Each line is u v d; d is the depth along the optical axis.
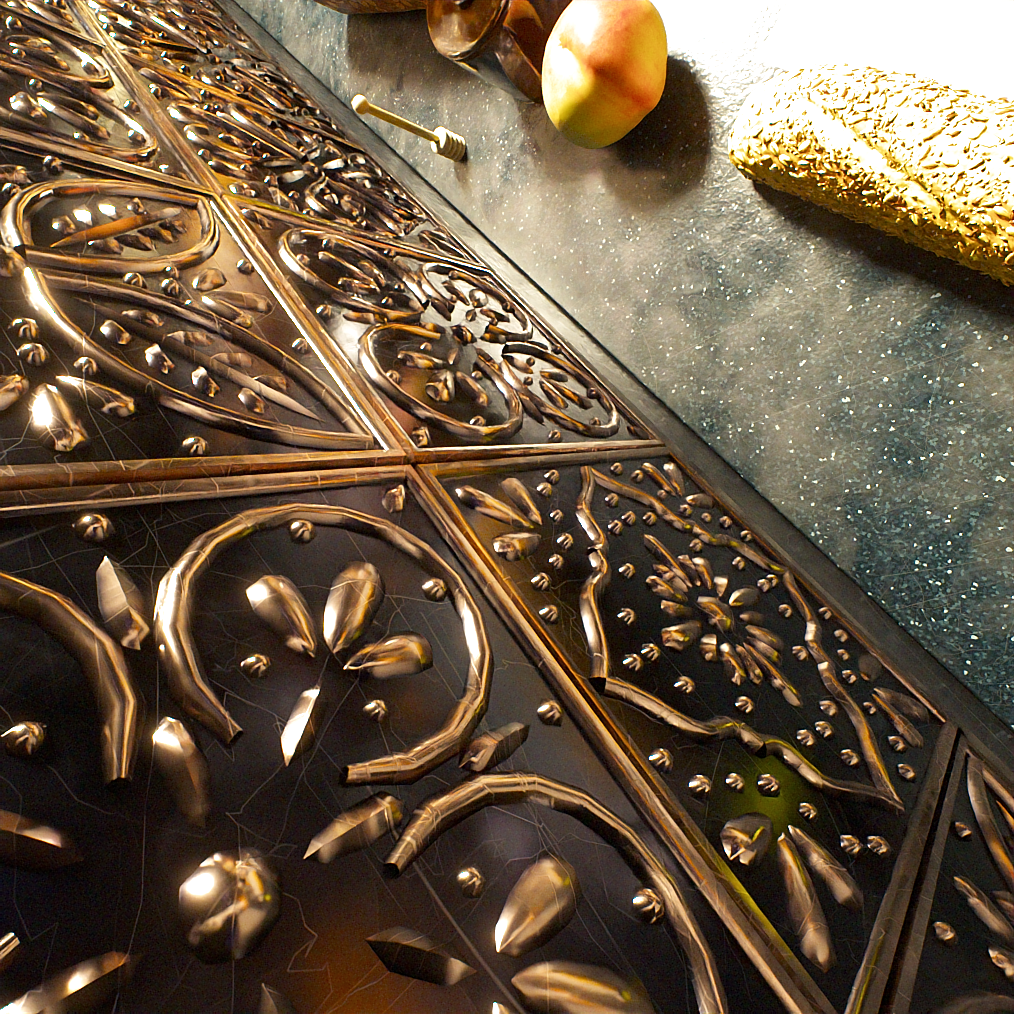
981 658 0.307
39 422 0.149
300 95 0.566
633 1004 0.117
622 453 0.321
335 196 0.397
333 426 0.212
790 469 0.361
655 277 0.407
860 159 0.273
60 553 0.130
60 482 0.141
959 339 0.297
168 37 0.489
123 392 0.173
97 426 0.159
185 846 0.103
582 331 0.449
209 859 0.103
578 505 0.259
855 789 0.204
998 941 0.190
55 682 0.111
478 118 0.501
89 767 0.104
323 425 0.210
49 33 0.354
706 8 0.362
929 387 0.308
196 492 0.159
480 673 0.159
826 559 0.352
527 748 0.153
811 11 0.324
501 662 0.171
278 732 0.125
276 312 0.251
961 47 0.283
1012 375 0.285
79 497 0.139
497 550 0.208
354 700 0.139
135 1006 0.086
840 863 0.179
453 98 0.518
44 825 0.095
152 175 0.283
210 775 0.113
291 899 0.105
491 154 0.496
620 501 0.285
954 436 0.303
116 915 0.092
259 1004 0.092
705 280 0.383
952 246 0.268
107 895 0.093
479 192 0.510
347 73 0.620
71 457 0.148
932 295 0.302
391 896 0.113
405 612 0.167
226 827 0.108
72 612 0.119
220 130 0.386
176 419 0.176
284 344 0.236
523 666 0.174
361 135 0.565
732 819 0.171
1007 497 0.292
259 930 0.098
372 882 0.113
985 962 0.180
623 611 0.216
